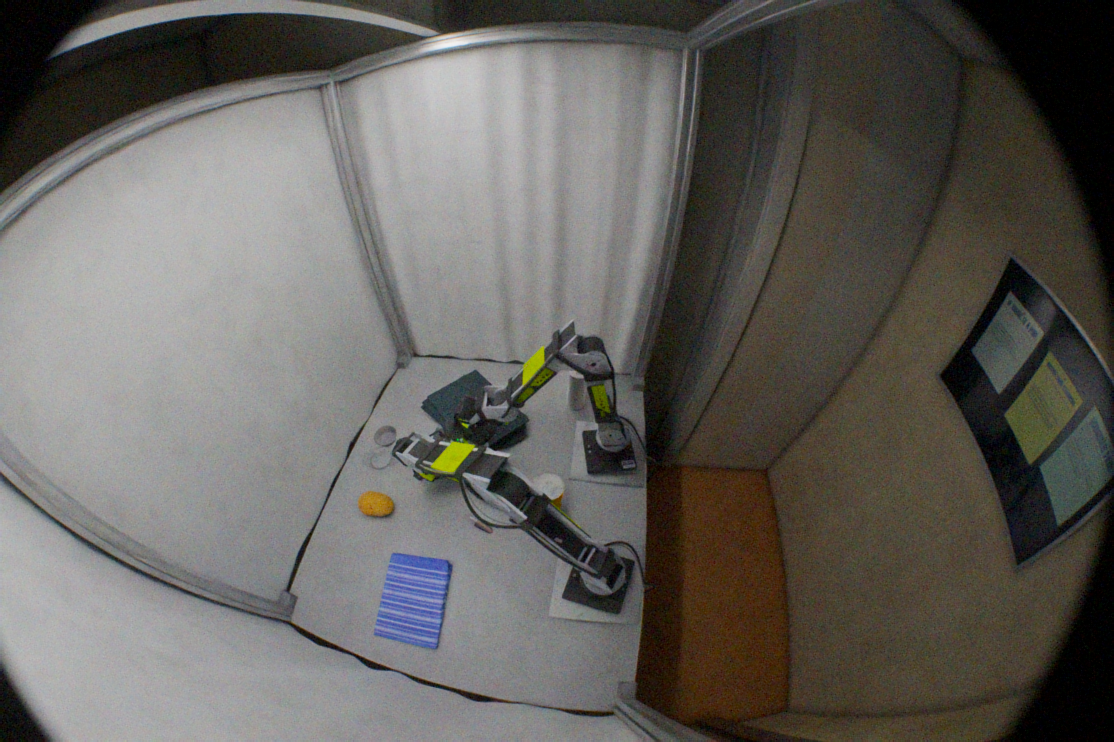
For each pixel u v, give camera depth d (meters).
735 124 0.629
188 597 0.343
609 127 0.597
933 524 0.469
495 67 0.514
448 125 0.639
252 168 0.445
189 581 0.364
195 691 0.116
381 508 0.817
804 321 0.924
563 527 0.626
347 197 0.770
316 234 0.717
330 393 0.901
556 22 0.382
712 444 1.547
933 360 0.549
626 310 0.998
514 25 0.396
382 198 0.814
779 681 0.879
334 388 0.913
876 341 0.844
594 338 0.664
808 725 0.509
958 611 0.242
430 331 1.207
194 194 0.335
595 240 0.840
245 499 0.590
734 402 1.297
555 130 0.625
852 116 0.376
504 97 0.576
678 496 1.612
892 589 0.556
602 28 0.382
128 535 0.268
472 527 0.837
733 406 1.317
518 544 0.803
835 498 1.021
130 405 0.303
